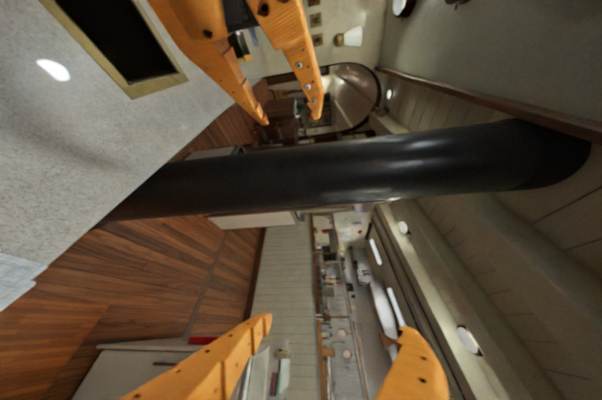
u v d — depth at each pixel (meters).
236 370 0.065
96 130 0.259
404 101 1.370
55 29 0.232
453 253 1.038
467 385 0.953
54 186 0.210
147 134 0.338
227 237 2.228
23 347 0.701
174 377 0.053
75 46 0.250
